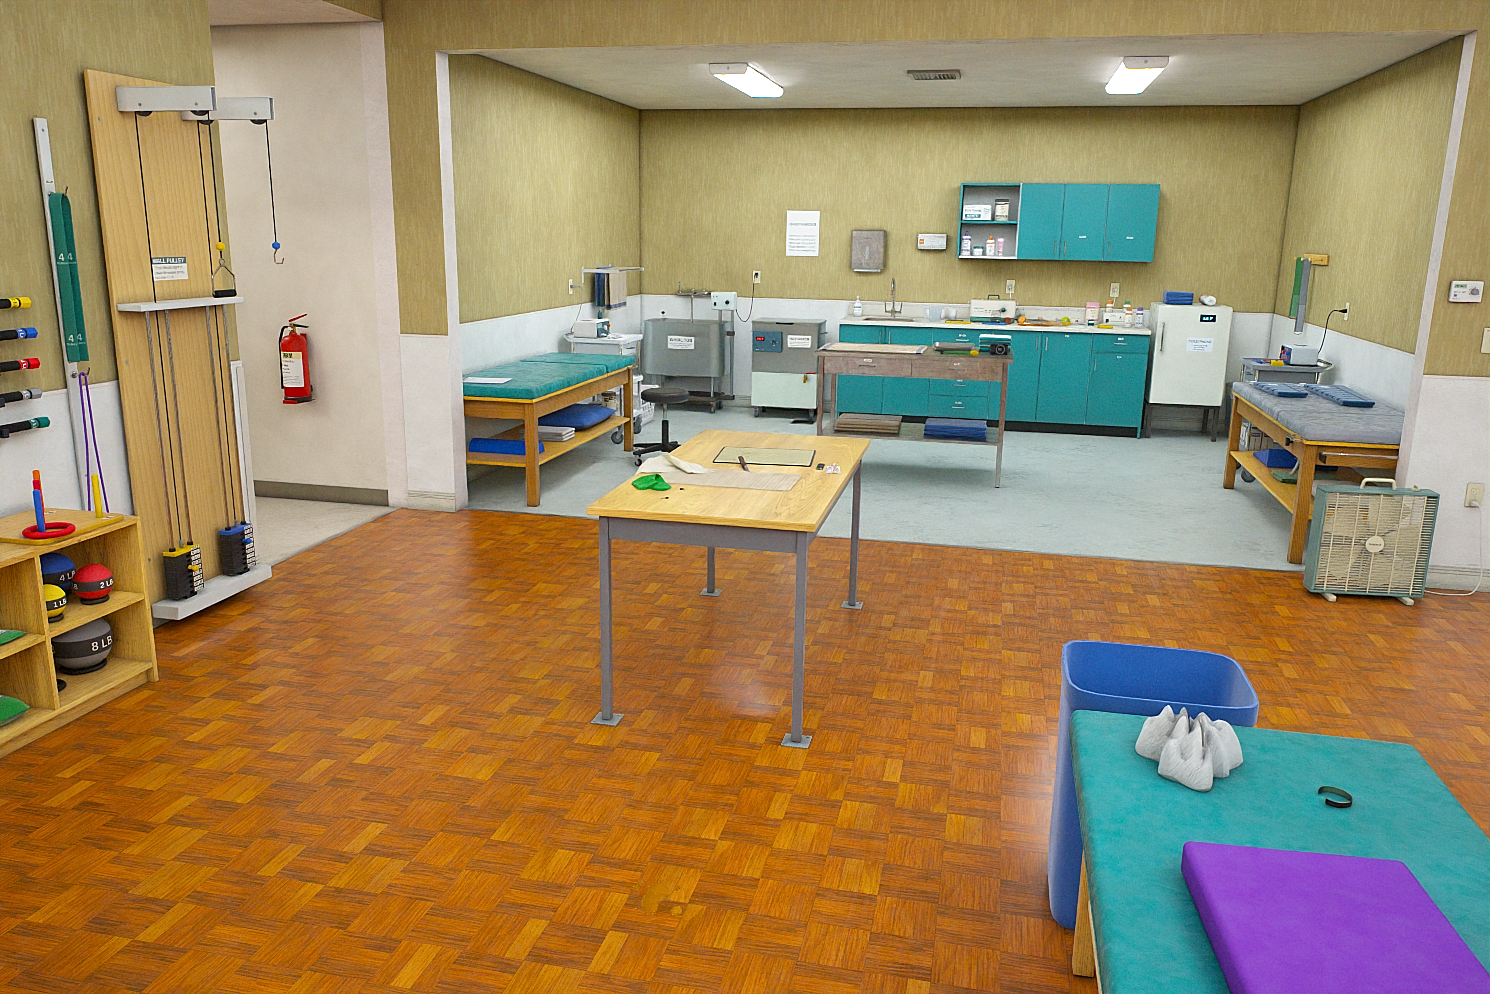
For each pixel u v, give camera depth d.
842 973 2.509
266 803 3.200
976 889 2.839
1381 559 5.180
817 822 3.148
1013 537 6.146
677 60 7.141
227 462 4.893
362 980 2.459
